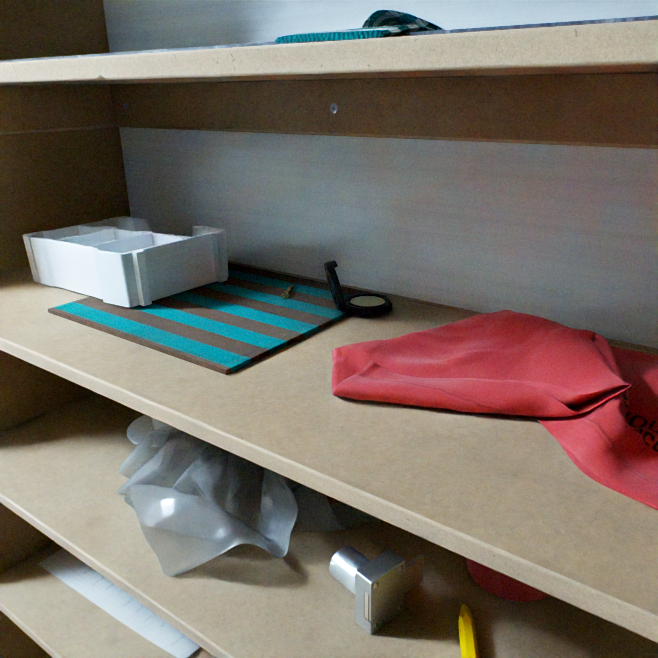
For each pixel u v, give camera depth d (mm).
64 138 777
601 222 506
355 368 464
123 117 794
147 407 438
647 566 280
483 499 327
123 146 843
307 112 622
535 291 556
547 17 485
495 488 336
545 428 393
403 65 249
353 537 593
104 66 358
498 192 550
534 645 477
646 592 266
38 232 709
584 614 503
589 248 517
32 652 896
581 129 476
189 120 725
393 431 392
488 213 561
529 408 396
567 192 515
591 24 206
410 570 506
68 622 751
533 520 311
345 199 650
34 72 401
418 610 510
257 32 655
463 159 560
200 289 658
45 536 874
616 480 334
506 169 540
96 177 823
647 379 416
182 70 322
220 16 678
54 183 779
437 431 391
